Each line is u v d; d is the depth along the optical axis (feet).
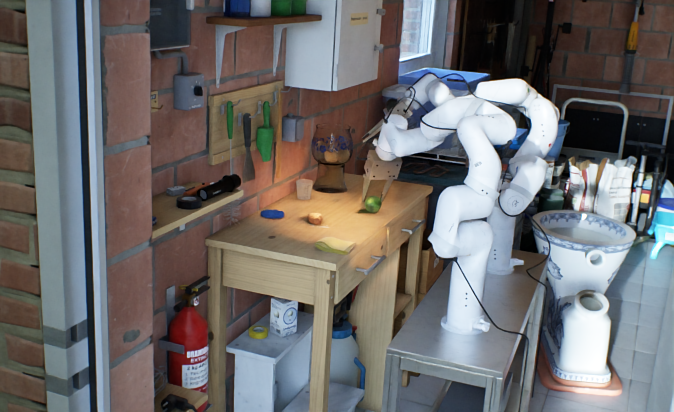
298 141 9.482
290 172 9.413
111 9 4.295
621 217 17.385
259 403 8.379
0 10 3.785
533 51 20.801
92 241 4.140
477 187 6.968
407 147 7.950
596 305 11.065
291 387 9.342
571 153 18.695
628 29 20.027
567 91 20.931
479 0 16.444
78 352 4.249
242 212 8.447
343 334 9.458
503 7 18.848
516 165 8.557
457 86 12.191
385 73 12.054
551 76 20.993
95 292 4.228
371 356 10.014
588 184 17.659
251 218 8.458
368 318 9.899
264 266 7.676
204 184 7.047
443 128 7.358
